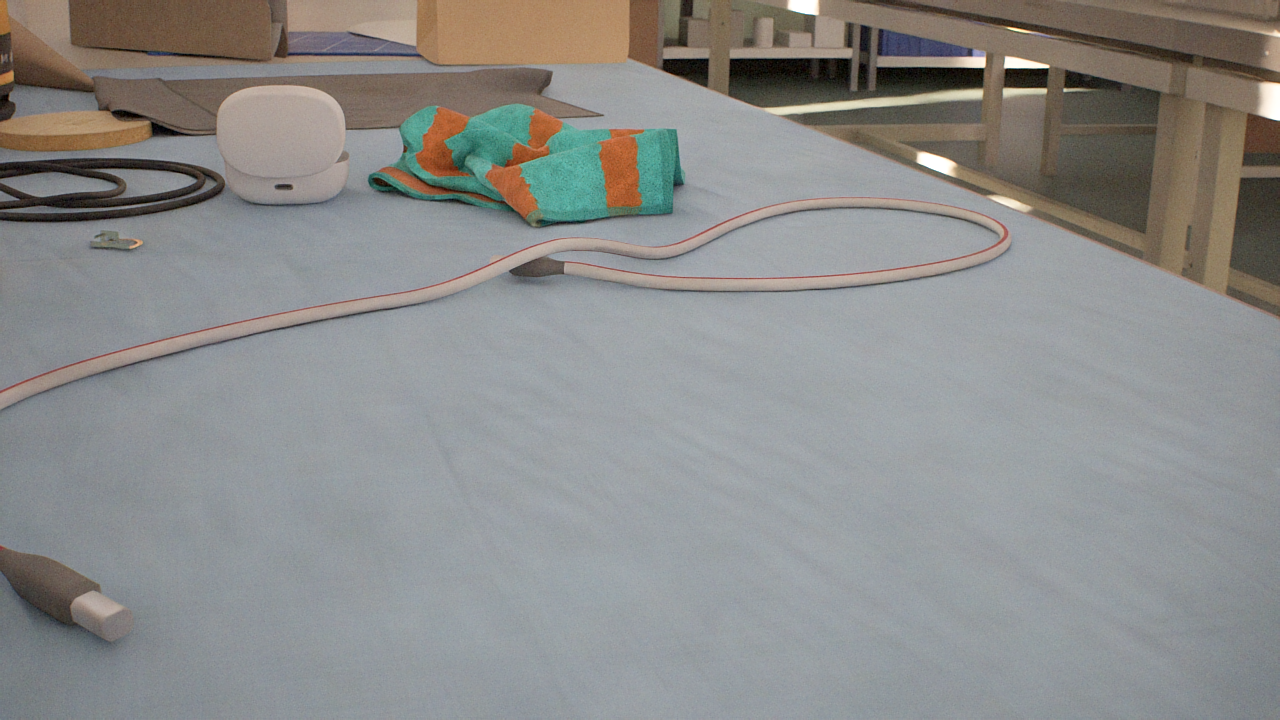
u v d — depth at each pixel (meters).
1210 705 0.289
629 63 1.379
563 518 0.376
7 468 0.397
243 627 0.315
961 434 0.440
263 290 0.581
